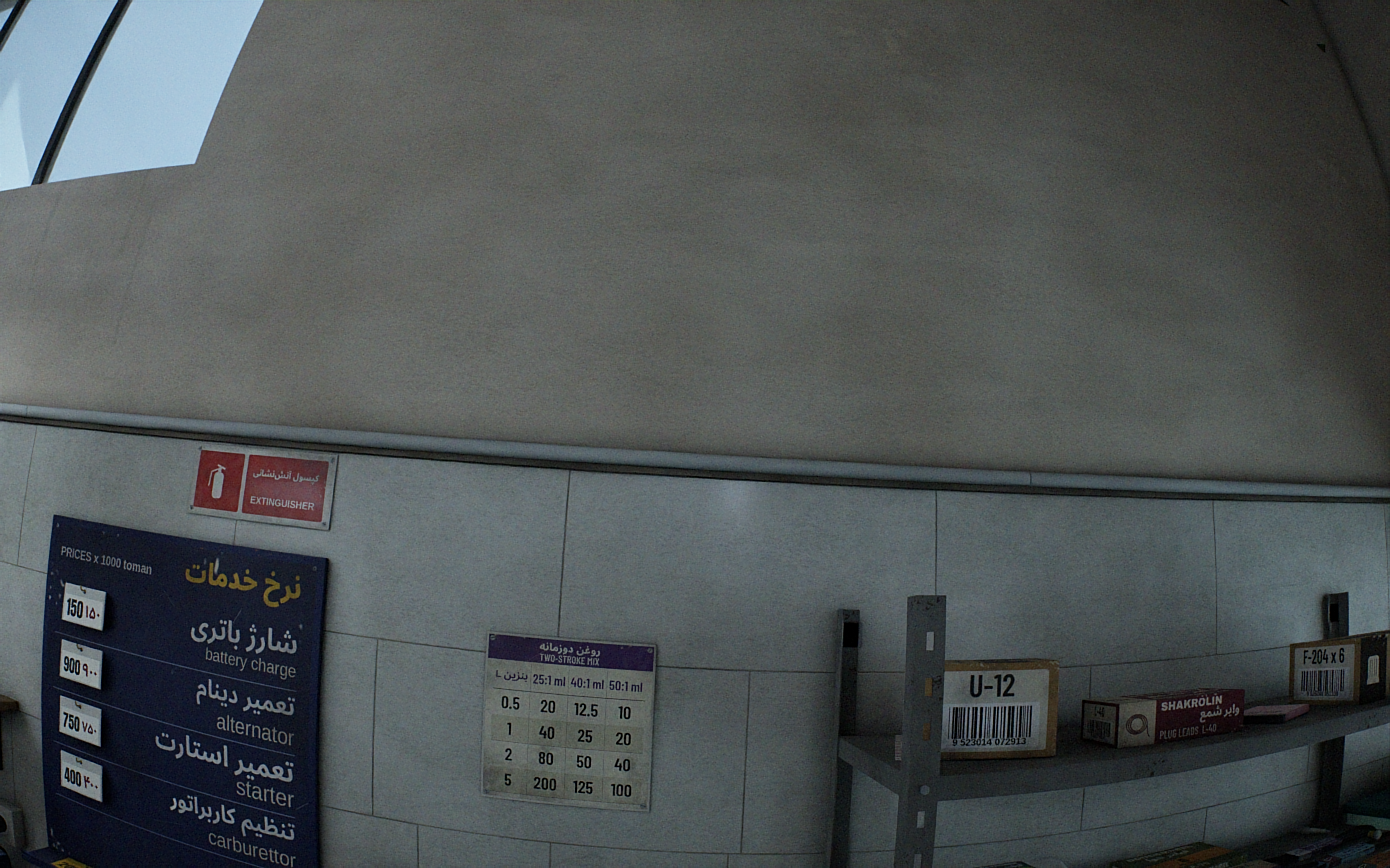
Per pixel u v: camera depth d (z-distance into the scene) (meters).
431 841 1.105
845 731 1.185
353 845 1.089
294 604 1.170
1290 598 1.300
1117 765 0.807
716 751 1.179
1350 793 1.196
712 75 1.502
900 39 1.566
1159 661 1.255
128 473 1.209
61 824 1.001
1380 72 1.583
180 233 1.348
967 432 1.349
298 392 1.286
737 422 1.326
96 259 1.322
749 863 1.135
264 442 1.241
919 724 0.806
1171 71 1.632
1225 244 1.507
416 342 1.323
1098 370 1.399
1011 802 1.180
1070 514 1.313
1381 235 1.588
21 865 0.967
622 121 1.460
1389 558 1.339
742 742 1.185
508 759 1.149
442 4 1.521
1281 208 1.558
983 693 0.906
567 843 1.124
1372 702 0.901
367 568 1.210
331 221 1.372
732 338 1.362
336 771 1.120
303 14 1.504
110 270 1.318
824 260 1.411
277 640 1.152
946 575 1.272
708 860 1.132
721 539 1.264
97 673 1.077
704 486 1.283
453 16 1.512
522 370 1.323
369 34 1.492
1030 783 0.798
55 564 1.134
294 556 1.190
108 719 1.076
